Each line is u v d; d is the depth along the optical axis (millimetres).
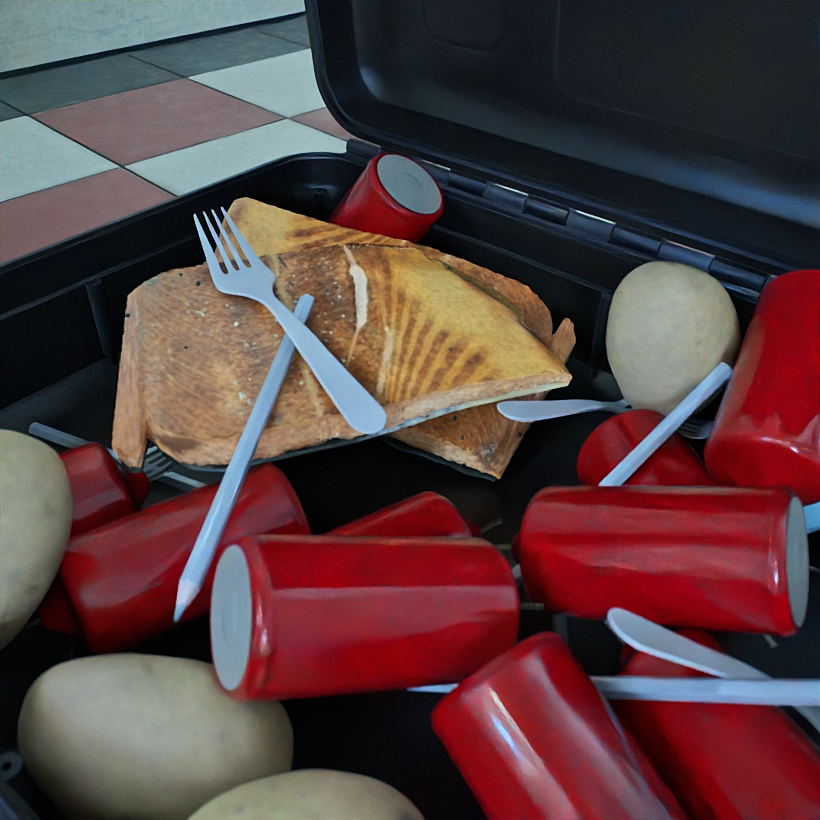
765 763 256
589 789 237
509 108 517
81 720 247
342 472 439
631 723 286
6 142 819
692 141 451
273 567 249
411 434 421
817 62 386
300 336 371
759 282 428
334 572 257
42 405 472
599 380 498
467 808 298
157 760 248
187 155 798
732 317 381
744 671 279
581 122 489
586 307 485
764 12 389
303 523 349
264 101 929
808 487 329
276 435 354
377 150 560
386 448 455
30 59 993
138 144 819
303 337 371
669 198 457
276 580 247
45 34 992
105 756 244
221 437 344
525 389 403
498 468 424
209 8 1129
